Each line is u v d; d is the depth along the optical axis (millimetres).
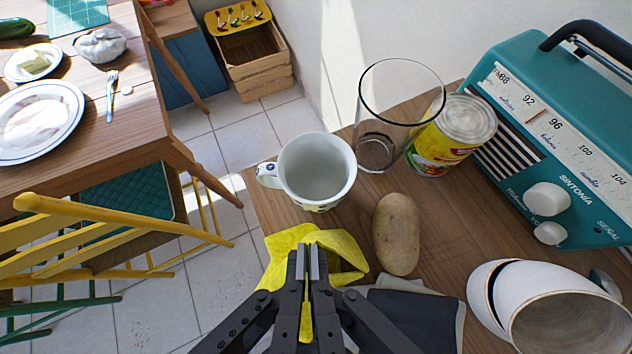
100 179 626
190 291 1104
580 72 243
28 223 386
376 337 120
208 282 1119
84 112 592
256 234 1205
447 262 307
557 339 215
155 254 1171
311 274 153
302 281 149
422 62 514
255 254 1167
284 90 1579
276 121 1480
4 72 626
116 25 722
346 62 840
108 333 1040
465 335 275
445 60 458
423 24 470
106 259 738
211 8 1498
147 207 784
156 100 605
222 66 1669
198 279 1124
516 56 252
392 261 268
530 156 272
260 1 1490
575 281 184
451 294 292
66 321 1060
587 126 219
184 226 751
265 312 132
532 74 243
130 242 759
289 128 1459
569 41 246
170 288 1110
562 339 214
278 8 1327
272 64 1364
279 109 1517
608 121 219
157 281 1122
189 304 1083
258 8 1482
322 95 1243
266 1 1503
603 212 234
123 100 606
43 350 1018
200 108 1525
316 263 161
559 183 258
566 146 236
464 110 281
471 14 378
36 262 504
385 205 294
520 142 274
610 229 235
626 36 244
